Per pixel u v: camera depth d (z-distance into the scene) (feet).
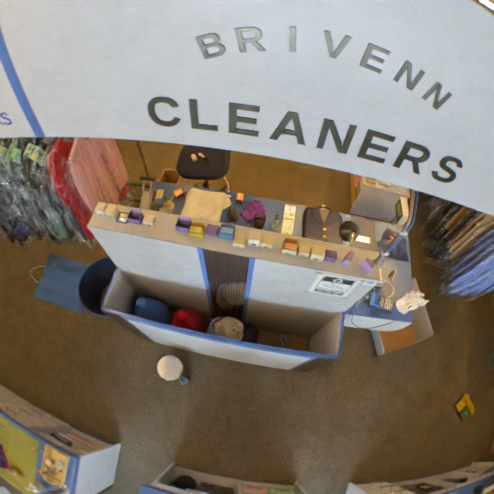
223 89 2.640
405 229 3.603
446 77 1.864
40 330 8.162
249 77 2.470
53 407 6.985
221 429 7.132
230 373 7.932
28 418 5.177
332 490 6.123
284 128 2.901
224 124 3.038
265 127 2.972
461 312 8.758
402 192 9.091
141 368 7.879
